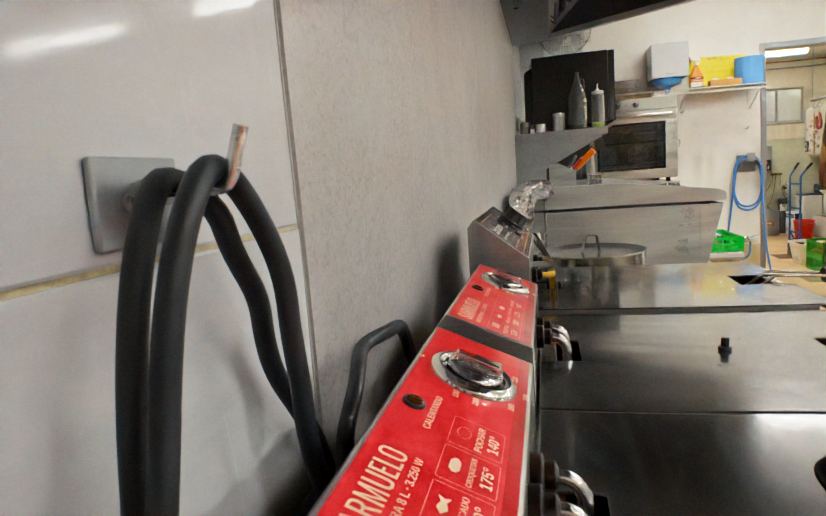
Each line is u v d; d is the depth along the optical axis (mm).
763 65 3920
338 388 430
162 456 179
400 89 655
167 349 184
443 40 959
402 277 630
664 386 478
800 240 6559
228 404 289
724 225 4353
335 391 424
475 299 554
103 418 208
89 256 205
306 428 280
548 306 763
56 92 193
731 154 4266
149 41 242
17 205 177
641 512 308
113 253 217
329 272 420
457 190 1051
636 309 724
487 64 1724
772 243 7954
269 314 281
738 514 296
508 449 292
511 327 501
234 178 214
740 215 4314
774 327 610
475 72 1405
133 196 219
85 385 201
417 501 229
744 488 319
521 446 299
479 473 262
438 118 886
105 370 210
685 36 4221
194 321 264
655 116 3794
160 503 176
